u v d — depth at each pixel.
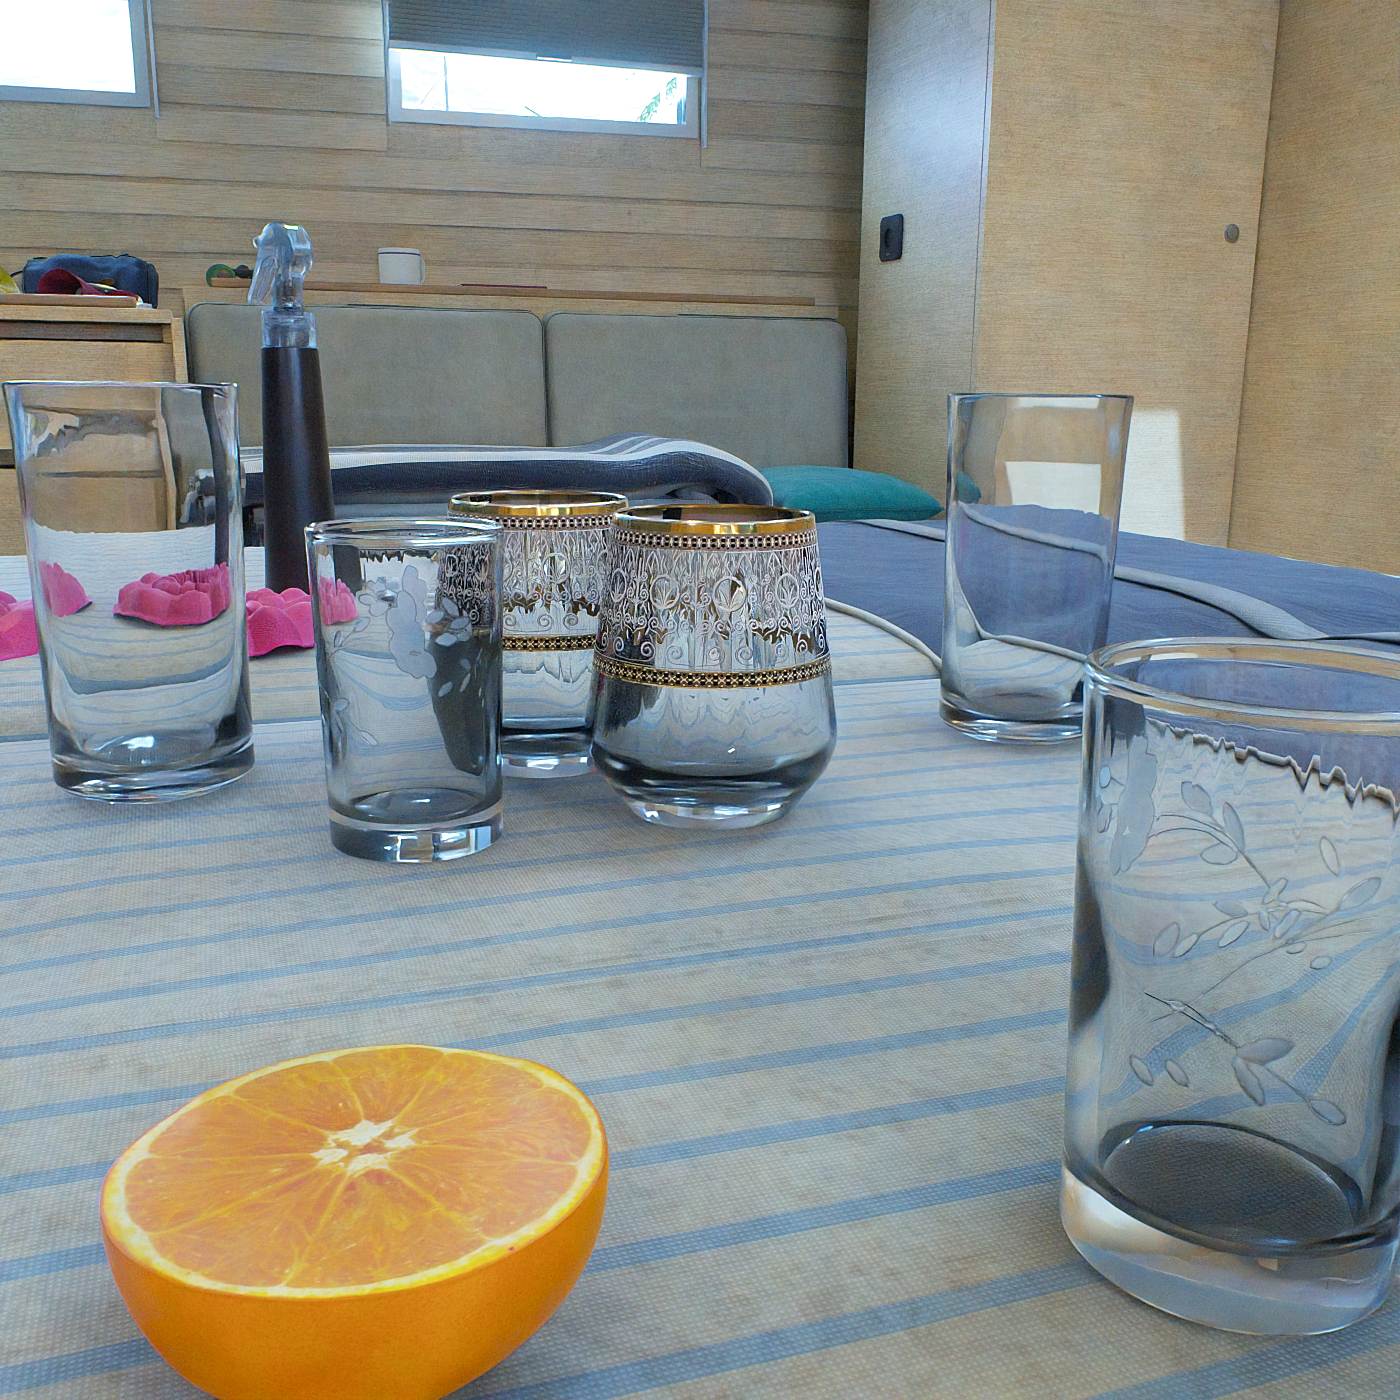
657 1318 0.216
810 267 3.088
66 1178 0.252
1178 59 2.489
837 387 2.960
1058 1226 0.242
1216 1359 0.209
